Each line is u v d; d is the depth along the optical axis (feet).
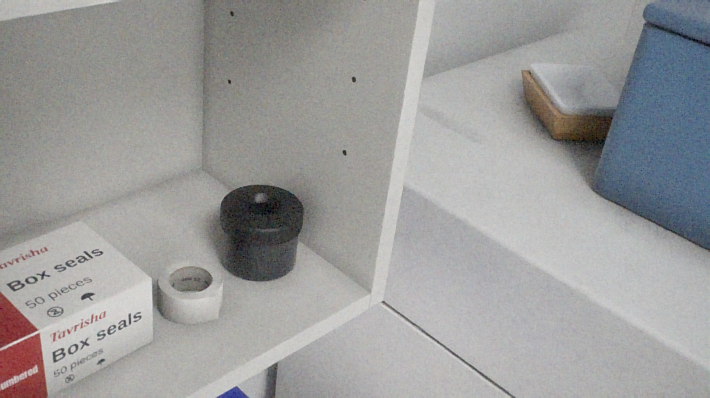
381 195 2.038
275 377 3.744
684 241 2.490
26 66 2.009
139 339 1.890
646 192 2.530
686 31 2.280
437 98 3.140
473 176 2.661
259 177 2.400
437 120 2.977
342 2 1.919
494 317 2.486
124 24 2.157
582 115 2.891
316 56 2.046
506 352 2.497
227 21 2.267
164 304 1.982
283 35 2.113
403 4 1.785
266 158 2.343
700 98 2.315
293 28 2.075
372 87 1.938
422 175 2.623
